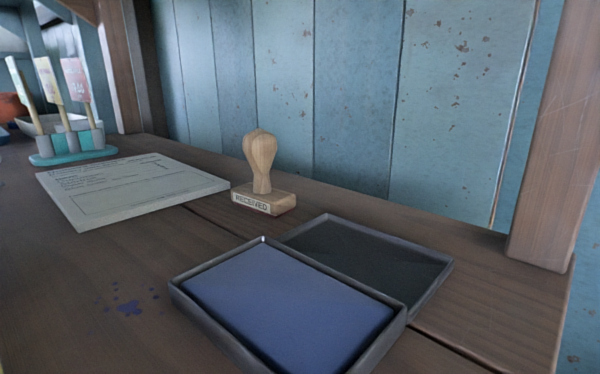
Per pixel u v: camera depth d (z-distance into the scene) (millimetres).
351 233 255
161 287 197
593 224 330
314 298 166
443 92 395
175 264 221
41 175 386
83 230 266
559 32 178
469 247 240
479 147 383
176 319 172
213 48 687
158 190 336
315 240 245
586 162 184
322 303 162
